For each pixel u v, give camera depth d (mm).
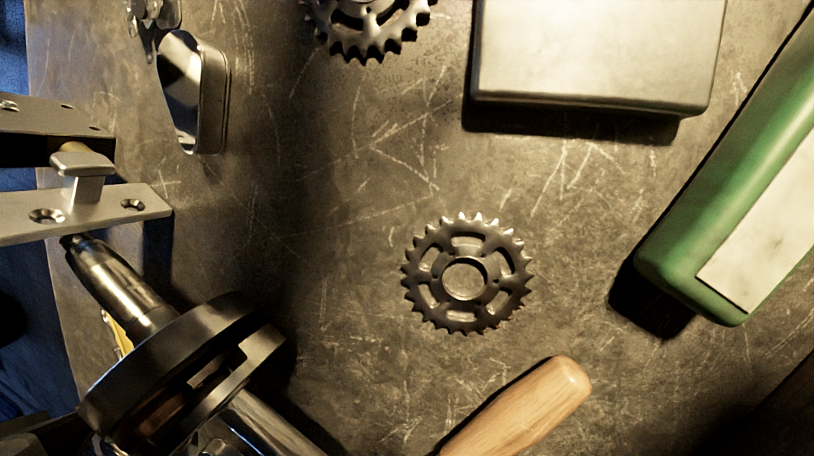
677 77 84
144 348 95
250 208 151
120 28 136
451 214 129
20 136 127
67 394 2233
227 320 121
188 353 102
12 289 1927
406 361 159
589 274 124
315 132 131
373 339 159
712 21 76
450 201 128
